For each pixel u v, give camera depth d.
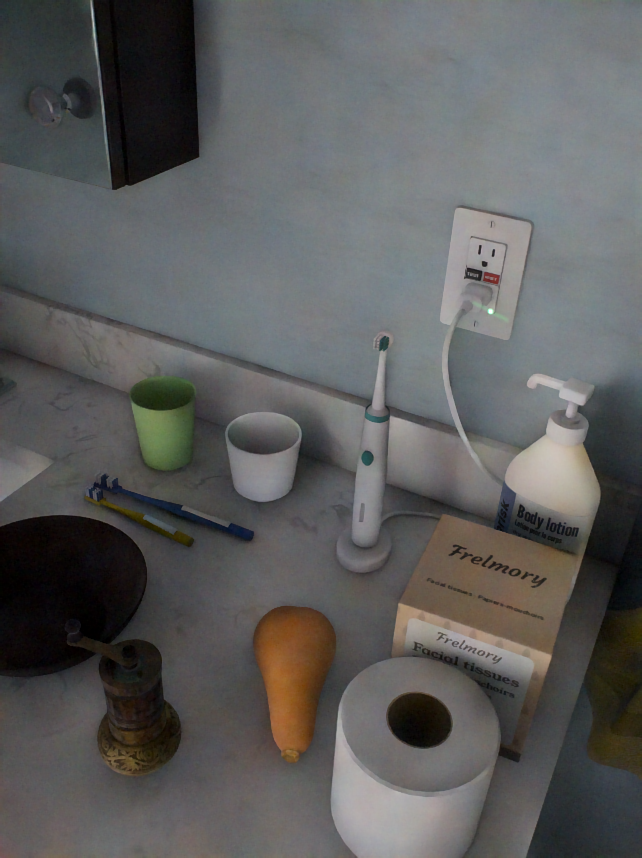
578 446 0.688
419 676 0.575
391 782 0.507
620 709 0.807
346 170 0.767
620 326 0.719
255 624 0.737
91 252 0.972
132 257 0.945
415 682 0.570
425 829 0.524
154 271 0.940
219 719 0.655
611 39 0.615
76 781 0.605
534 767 0.633
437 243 0.761
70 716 0.650
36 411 0.996
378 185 0.760
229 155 0.818
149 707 0.572
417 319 0.811
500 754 0.638
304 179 0.792
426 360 0.829
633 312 0.708
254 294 0.890
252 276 0.879
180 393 0.919
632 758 0.810
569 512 0.701
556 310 0.739
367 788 0.520
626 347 0.726
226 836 0.577
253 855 0.567
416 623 0.601
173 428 0.876
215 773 0.616
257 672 0.694
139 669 0.564
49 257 1.009
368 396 0.886
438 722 0.568
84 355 1.041
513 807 0.605
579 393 0.658
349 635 0.732
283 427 0.891
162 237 0.910
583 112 0.648
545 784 0.622
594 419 0.775
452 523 0.672
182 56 0.763
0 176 0.980
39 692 0.667
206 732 0.644
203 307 0.933
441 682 0.571
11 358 1.094
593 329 0.732
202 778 0.612
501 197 0.712
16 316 1.065
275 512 0.864
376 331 0.840
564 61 0.637
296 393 0.907
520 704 0.601
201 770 0.618
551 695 0.689
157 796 0.599
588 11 0.613
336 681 0.690
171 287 0.940
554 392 0.781
